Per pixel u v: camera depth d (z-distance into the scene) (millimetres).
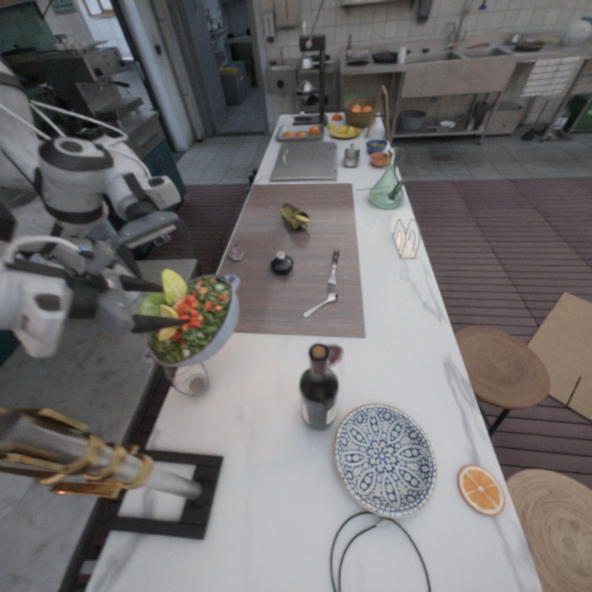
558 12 3181
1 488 598
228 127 4823
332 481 553
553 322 1804
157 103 3757
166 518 533
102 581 485
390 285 892
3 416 216
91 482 347
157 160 2507
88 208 589
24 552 567
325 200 1257
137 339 894
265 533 508
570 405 1465
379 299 856
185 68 3895
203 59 4155
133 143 2245
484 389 917
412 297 853
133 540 516
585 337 1721
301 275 944
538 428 1410
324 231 1101
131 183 552
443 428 604
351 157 1545
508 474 1292
